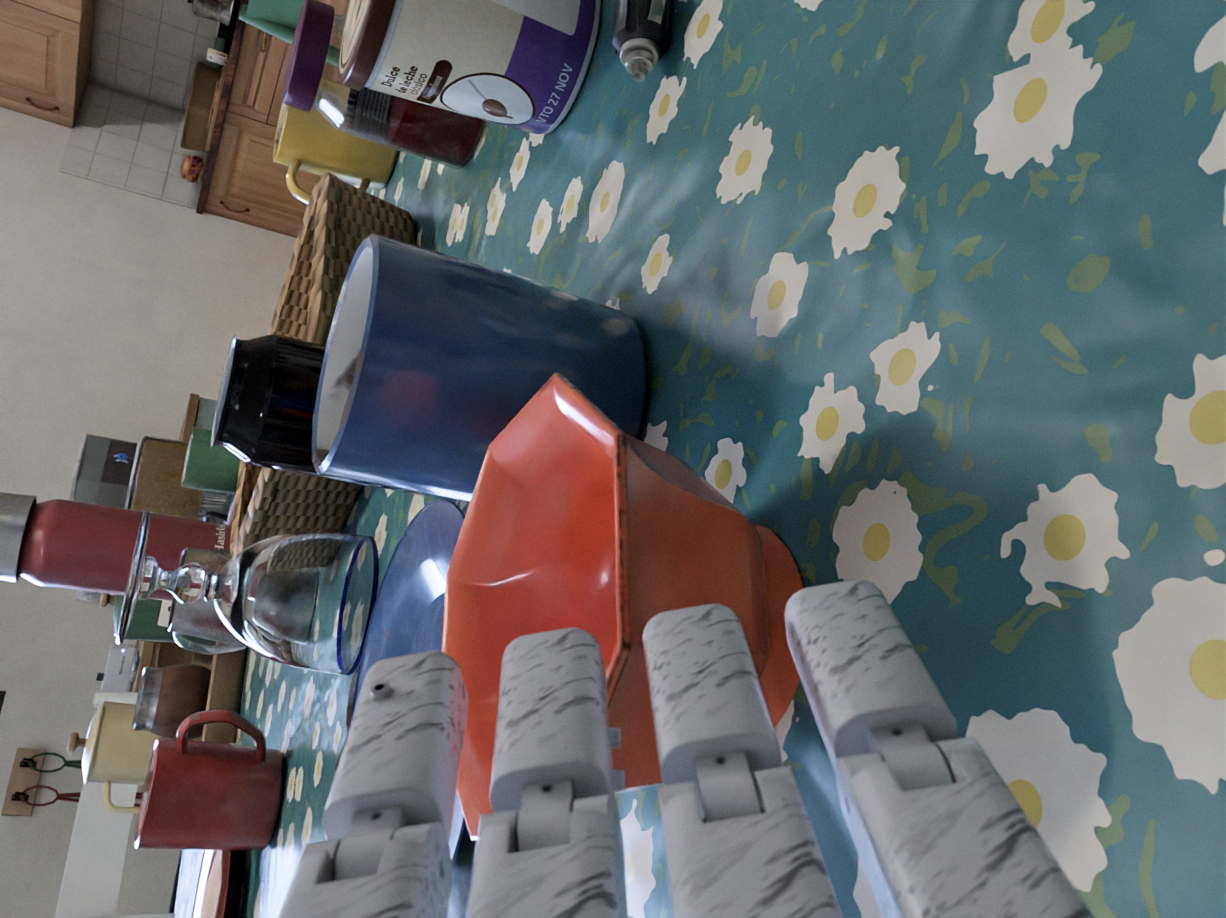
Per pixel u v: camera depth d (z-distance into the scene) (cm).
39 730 304.7
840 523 22.3
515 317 30.1
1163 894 13.9
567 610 26.5
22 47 396.2
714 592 20.1
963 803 9.2
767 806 9.7
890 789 9.6
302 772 69.8
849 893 19.6
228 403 44.7
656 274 33.4
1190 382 15.3
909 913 8.3
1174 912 13.7
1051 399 17.7
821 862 9.0
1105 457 16.5
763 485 25.3
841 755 11.0
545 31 42.0
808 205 25.9
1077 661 16.2
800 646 12.5
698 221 31.4
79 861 154.7
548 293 31.9
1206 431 14.9
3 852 284.4
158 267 413.6
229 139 407.8
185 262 421.3
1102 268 17.2
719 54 32.3
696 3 34.7
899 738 10.7
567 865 9.4
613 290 36.5
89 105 440.8
